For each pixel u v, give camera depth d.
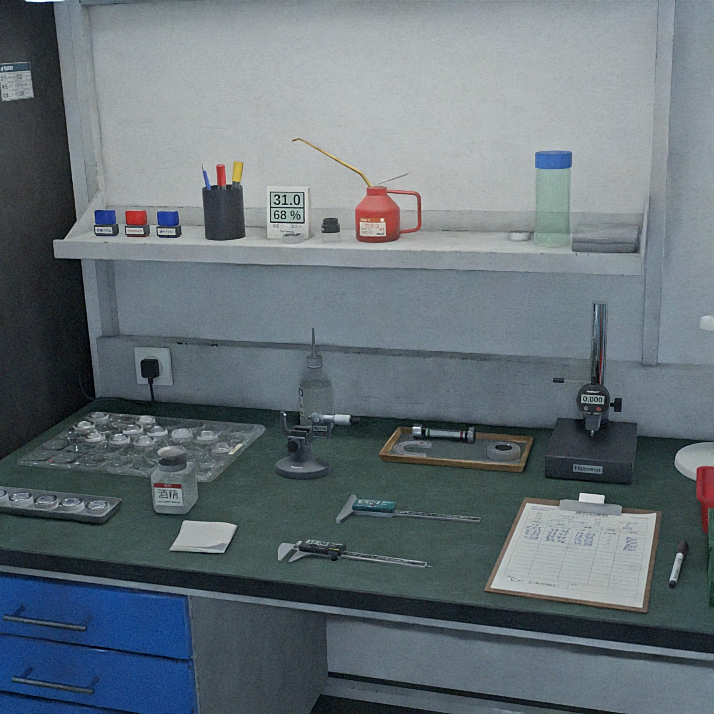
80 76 2.231
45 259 2.256
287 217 2.082
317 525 1.765
